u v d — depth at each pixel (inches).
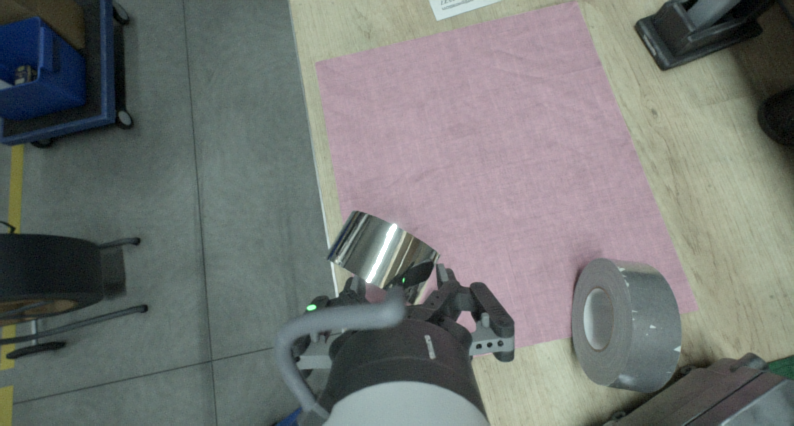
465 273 17.79
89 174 60.69
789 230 17.16
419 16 21.38
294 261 54.72
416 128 19.73
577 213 18.05
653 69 19.52
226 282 54.77
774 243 17.08
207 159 59.69
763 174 17.84
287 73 62.26
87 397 52.46
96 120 55.48
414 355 5.44
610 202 18.05
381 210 18.84
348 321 2.97
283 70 62.46
